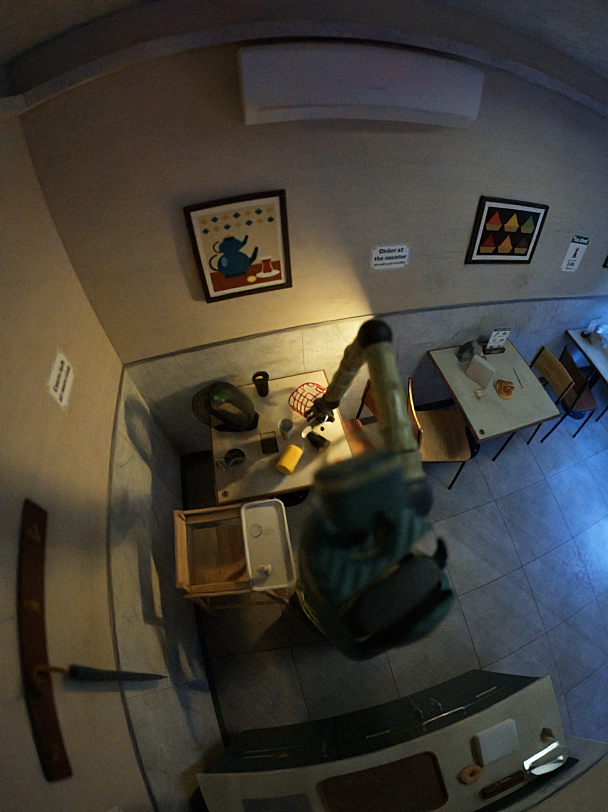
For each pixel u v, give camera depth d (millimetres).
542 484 2352
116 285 1322
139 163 943
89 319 1327
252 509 1588
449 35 685
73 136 750
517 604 1827
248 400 1752
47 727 376
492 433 1796
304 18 623
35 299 890
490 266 1724
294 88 732
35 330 890
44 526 750
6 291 720
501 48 703
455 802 579
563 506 2219
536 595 1841
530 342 2408
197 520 1561
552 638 1624
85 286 1266
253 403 1959
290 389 2013
